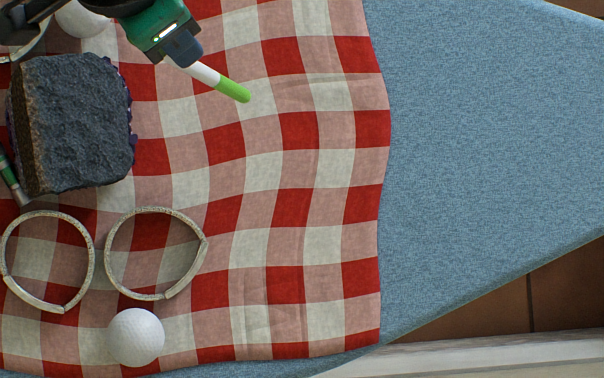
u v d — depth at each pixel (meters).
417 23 1.356
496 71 1.360
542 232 1.362
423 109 1.356
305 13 1.348
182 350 1.339
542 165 1.362
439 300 1.356
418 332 2.217
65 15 1.297
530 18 1.362
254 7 1.345
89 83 1.306
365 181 1.350
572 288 2.232
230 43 1.344
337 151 1.349
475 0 1.359
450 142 1.357
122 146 1.314
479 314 2.223
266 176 1.345
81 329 1.334
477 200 1.358
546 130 1.363
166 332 1.338
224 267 1.342
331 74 1.349
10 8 1.000
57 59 1.299
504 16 1.361
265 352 1.344
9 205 1.331
